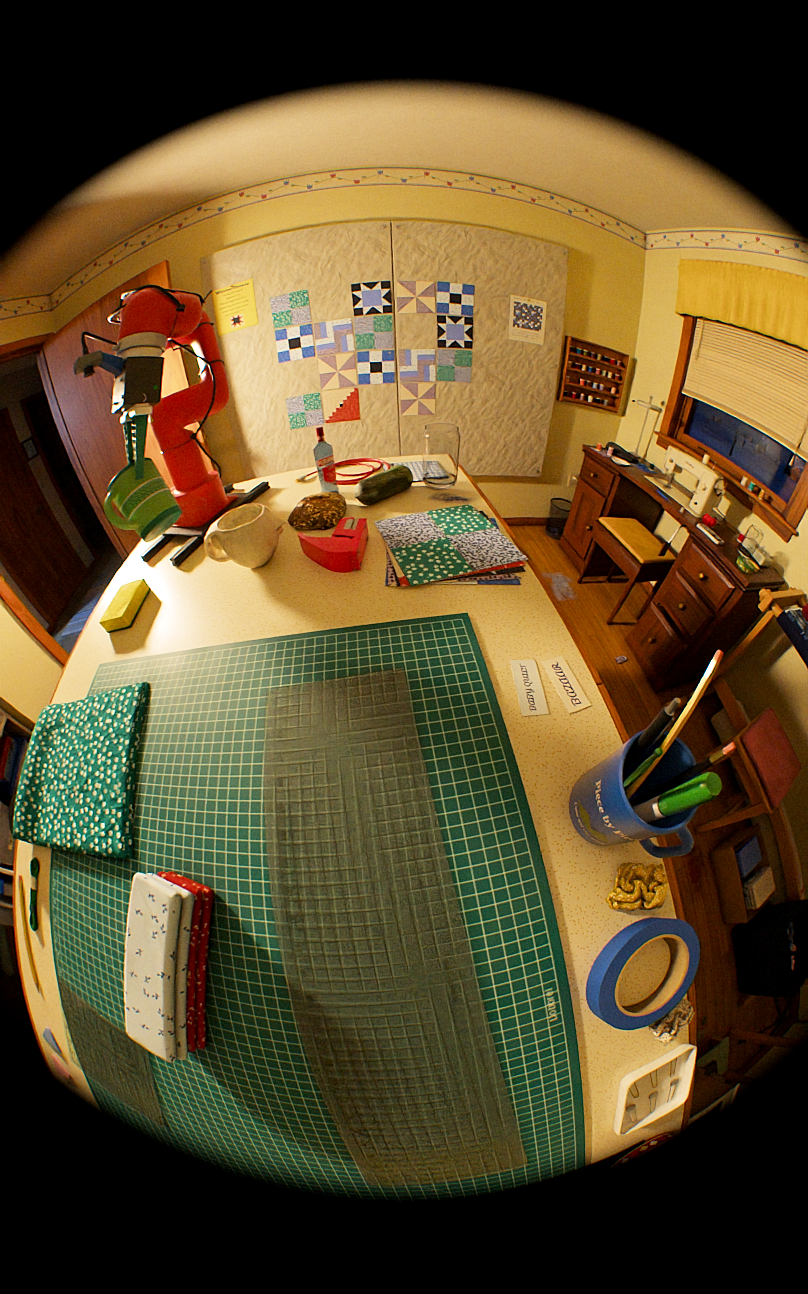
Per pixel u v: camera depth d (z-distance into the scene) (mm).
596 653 1445
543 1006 123
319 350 1108
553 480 1920
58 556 1736
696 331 635
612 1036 82
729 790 898
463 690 322
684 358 810
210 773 262
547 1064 77
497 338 1136
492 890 200
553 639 365
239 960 149
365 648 359
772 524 733
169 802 237
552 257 694
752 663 973
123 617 380
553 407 1497
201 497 517
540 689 321
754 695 957
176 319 195
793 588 649
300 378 1210
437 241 673
